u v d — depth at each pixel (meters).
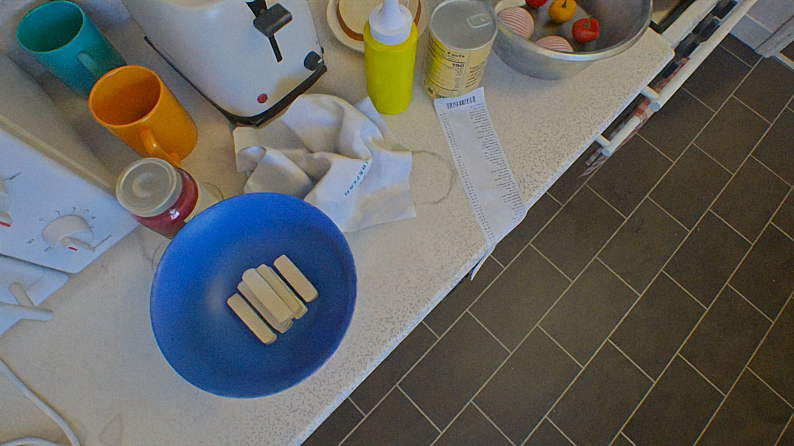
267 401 0.437
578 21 0.582
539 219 1.485
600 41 0.594
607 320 1.375
